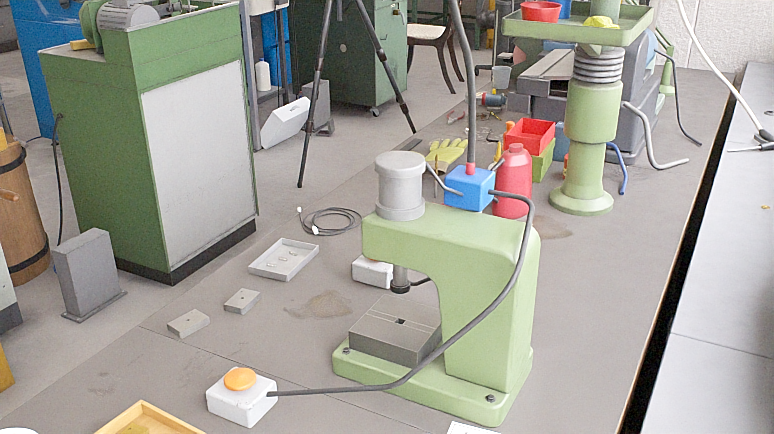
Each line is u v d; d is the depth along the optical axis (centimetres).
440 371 105.9
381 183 99.3
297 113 440.5
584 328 122.3
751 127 205.9
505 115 226.8
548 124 185.6
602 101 150.7
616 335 120.4
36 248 305.4
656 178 180.4
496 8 415.3
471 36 734.4
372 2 457.9
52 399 106.9
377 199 102.7
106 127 275.0
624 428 165.4
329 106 484.1
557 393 107.3
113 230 299.8
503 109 232.4
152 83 264.4
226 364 114.2
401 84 516.9
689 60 286.4
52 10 398.8
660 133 210.6
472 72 93.9
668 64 242.6
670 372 106.8
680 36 277.8
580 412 103.5
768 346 112.3
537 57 231.0
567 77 188.0
